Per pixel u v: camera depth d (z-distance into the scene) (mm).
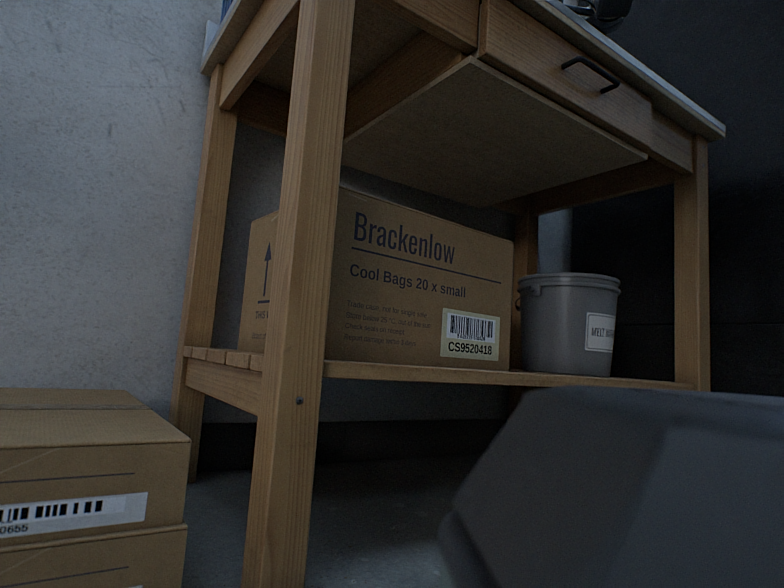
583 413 198
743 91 1323
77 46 945
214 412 1046
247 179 1122
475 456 1415
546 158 1062
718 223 1331
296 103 592
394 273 727
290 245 548
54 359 891
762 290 1227
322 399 1194
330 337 651
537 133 952
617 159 1041
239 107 1046
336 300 660
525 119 901
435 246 784
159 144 1018
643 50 1582
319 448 1172
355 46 928
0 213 860
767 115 1269
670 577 120
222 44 953
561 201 1467
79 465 448
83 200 934
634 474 146
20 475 423
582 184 1414
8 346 854
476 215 1541
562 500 171
